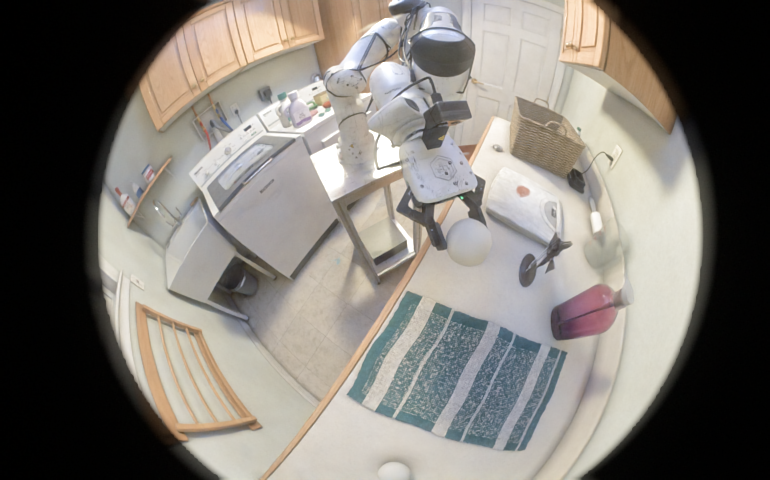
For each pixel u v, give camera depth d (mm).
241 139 935
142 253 326
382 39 354
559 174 607
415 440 224
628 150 270
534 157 629
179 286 542
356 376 317
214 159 804
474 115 1748
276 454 232
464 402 265
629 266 248
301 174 1067
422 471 166
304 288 1365
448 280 425
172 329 329
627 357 123
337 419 255
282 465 133
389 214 1438
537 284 391
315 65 1248
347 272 1427
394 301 406
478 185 283
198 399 186
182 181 696
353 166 696
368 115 1288
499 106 1495
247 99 911
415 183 247
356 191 632
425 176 248
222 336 726
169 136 429
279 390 719
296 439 205
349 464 178
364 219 1697
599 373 183
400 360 332
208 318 728
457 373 304
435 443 216
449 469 162
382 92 255
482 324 356
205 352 453
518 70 1059
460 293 405
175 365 202
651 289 130
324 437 222
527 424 197
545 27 498
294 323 1206
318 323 1211
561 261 414
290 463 147
